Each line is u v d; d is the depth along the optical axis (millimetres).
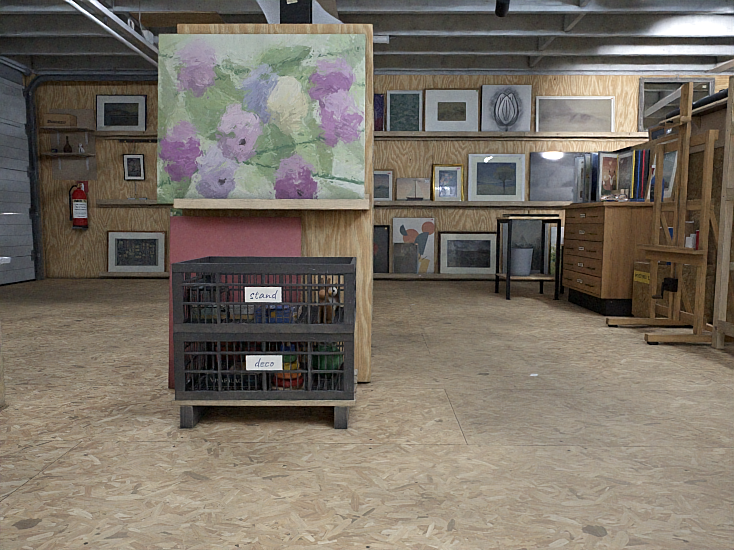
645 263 3874
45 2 4669
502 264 6676
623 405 2107
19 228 6183
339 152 2209
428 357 2849
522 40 5778
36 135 6404
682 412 2032
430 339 3292
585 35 5214
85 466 1559
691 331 3578
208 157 2216
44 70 6508
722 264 3036
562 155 6522
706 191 3083
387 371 2575
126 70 6491
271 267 1799
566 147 6533
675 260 3365
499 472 1534
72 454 1639
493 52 5794
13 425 1870
